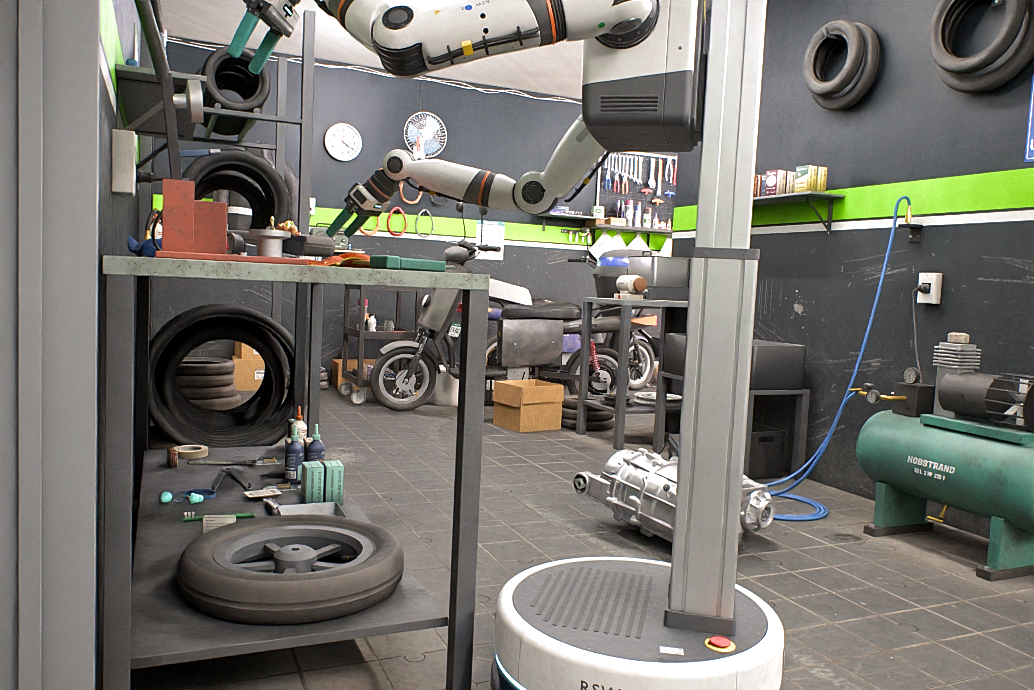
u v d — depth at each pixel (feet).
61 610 3.973
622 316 13.551
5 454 3.816
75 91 3.798
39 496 3.855
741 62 4.370
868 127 11.230
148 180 5.111
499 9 3.860
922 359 10.385
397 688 5.424
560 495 10.566
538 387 14.961
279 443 12.925
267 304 19.199
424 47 3.894
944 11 9.706
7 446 3.817
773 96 12.989
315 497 7.504
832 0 11.866
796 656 6.190
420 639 6.174
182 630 4.834
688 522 4.557
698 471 4.512
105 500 4.217
